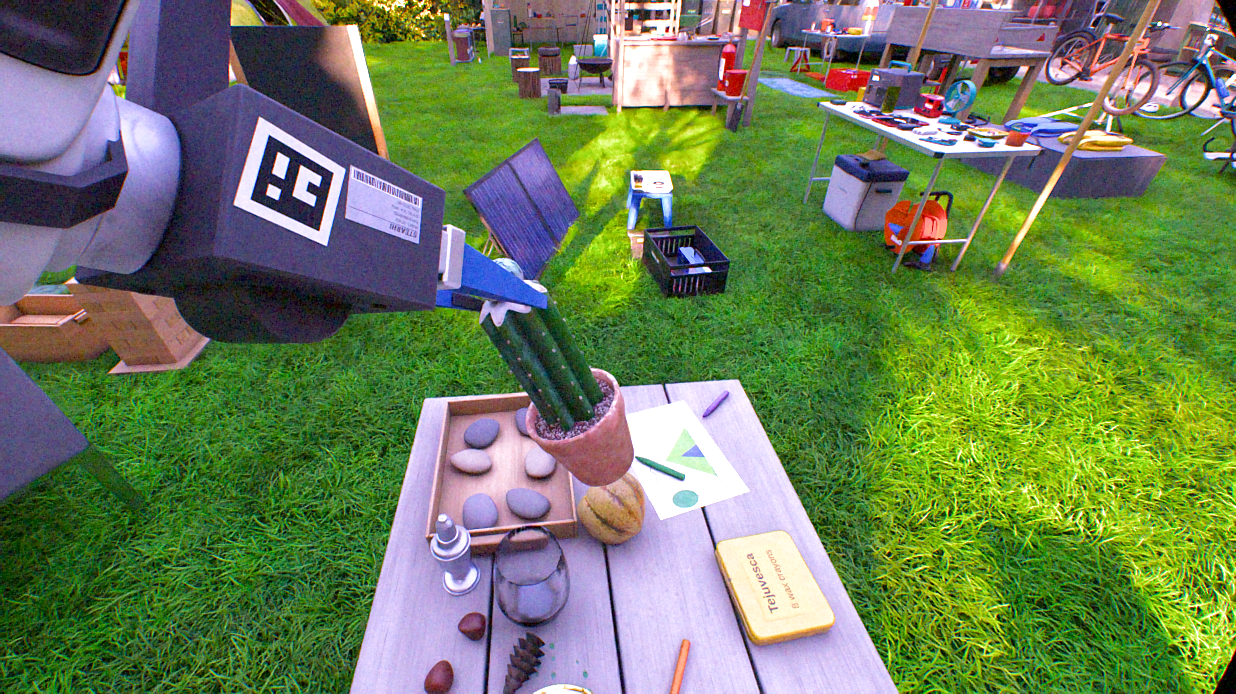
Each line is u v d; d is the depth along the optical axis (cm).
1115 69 206.0
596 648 55.4
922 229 276.1
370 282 18.2
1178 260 285.4
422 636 56.4
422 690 52.0
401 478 157.6
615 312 240.8
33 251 12.3
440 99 673.1
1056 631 122.6
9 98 10.7
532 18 1134.9
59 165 11.9
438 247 21.3
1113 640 121.0
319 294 18.6
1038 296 251.8
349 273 17.4
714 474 75.1
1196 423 177.7
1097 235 308.9
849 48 942.6
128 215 14.4
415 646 55.5
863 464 164.0
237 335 19.1
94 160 13.3
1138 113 584.5
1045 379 198.3
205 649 117.7
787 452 167.0
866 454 166.1
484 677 53.3
